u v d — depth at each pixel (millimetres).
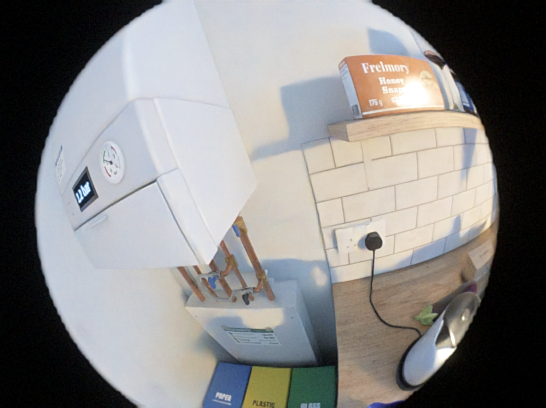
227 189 296
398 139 348
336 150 393
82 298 306
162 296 630
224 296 615
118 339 371
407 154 358
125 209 195
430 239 438
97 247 262
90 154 169
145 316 520
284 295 543
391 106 231
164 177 166
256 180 467
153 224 195
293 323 535
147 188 174
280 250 552
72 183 204
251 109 390
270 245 550
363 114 247
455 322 125
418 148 343
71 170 192
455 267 373
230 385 622
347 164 403
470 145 276
